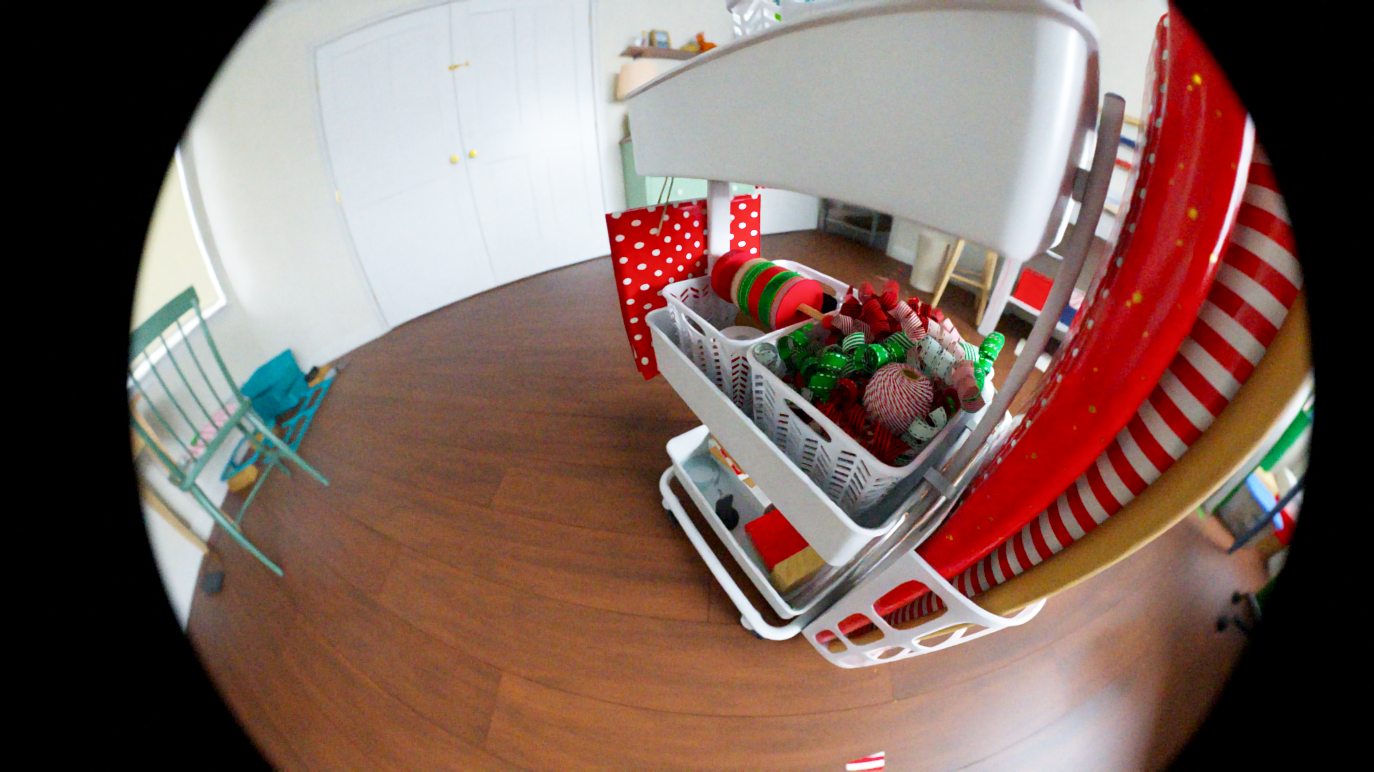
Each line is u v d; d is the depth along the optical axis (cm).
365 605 40.1
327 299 114.2
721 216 43.7
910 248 226.5
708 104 17.5
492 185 155.7
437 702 30.4
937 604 24.0
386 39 56.5
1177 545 35.3
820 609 47.0
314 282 102.8
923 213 10.5
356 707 20.3
